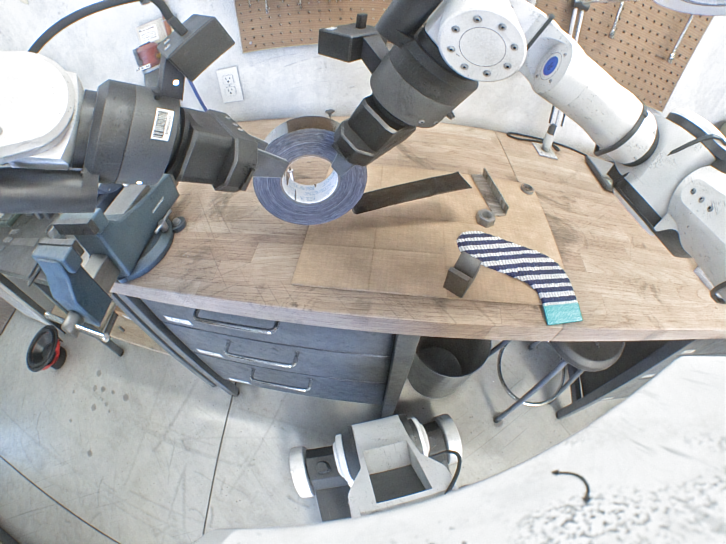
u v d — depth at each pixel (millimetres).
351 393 927
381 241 494
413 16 187
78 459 912
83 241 374
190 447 1047
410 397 1204
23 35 474
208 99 766
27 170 124
